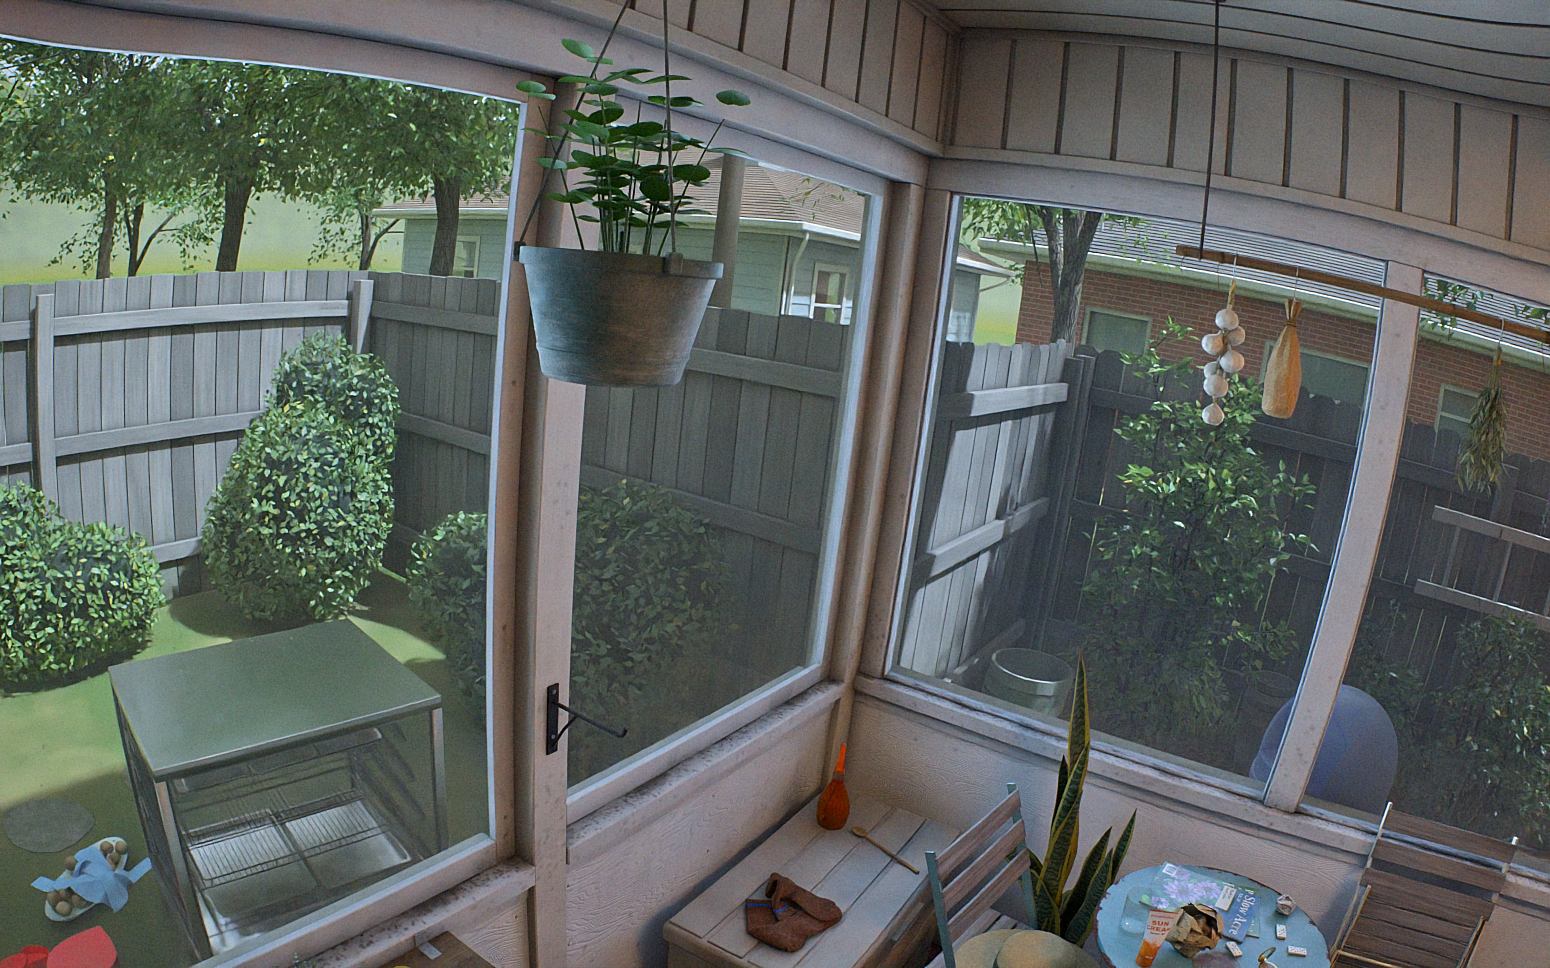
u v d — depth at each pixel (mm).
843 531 2507
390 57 1056
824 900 2063
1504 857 1656
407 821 1453
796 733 2496
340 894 1343
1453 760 1795
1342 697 2227
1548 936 1621
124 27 727
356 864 1367
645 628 1920
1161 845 2242
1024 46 2105
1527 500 3261
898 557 2574
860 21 1813
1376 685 3223
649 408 3846
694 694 2139
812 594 2527
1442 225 1607
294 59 936
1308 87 1729
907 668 2652
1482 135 1502
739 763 2247
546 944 1707
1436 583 3625
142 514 3997
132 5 712
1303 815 2019
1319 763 2225
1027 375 3969
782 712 2392
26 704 2966
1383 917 1812
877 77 1926
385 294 4828
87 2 681
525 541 1486
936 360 2488
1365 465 1840
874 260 2315
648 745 2025
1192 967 1624
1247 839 2103
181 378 4044
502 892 1557
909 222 2311
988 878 2551
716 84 1554
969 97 2214
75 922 911
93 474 3696
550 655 1552
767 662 2401
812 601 2537
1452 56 1331
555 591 1529
